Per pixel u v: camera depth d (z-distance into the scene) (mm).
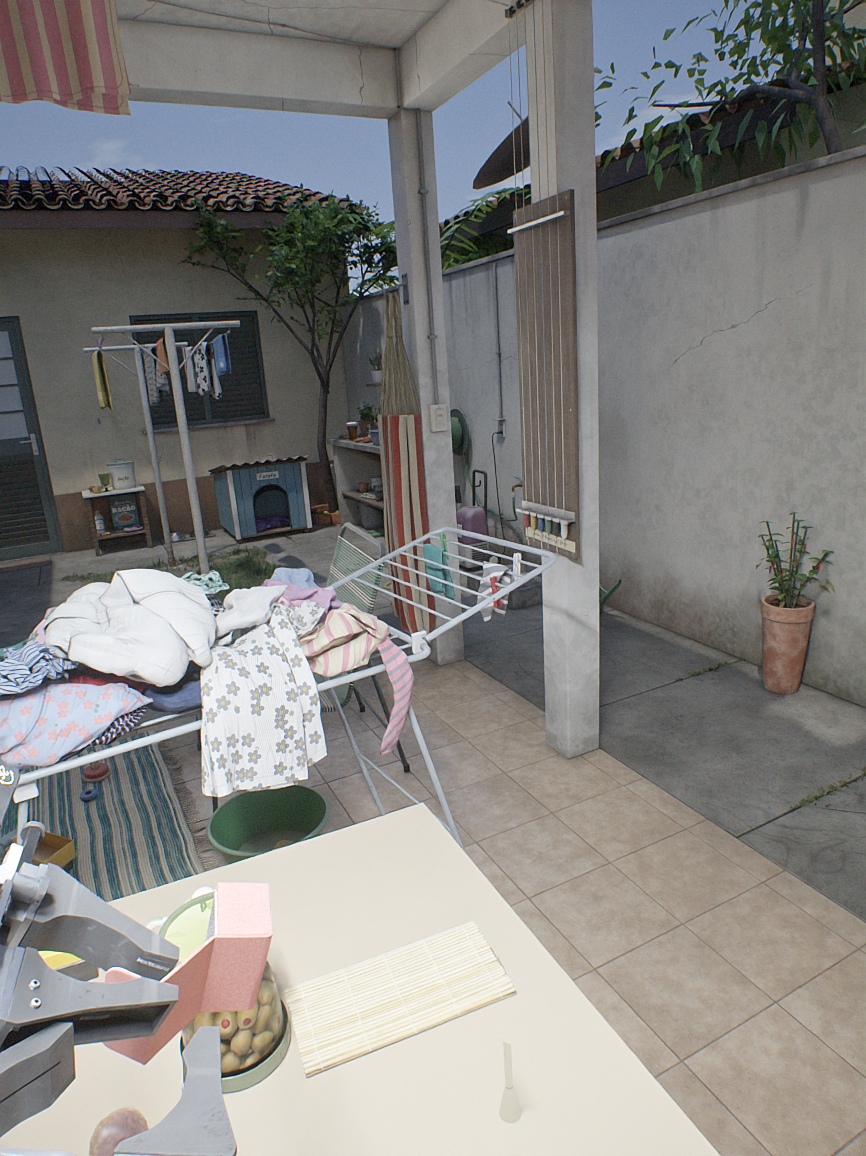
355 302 6794
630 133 4772
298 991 816
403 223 3122
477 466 5478
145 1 2352
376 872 1024
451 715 3135
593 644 2650
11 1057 290
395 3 2508
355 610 1502
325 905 965
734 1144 1337
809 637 3131
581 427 2412
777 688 3112
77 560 6450
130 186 7009
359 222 6797
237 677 1301
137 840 2388
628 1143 637
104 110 1682
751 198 2979
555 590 2595
